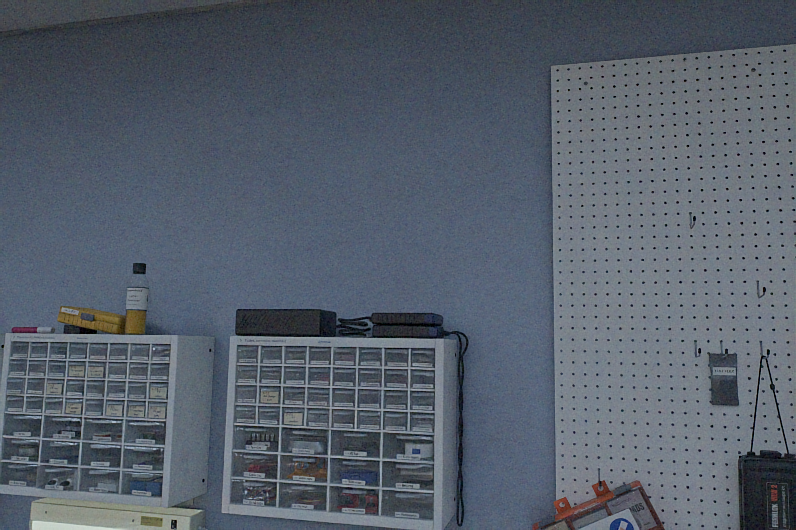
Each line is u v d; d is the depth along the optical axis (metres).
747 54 1.444
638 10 1.536
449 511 1.418
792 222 1.379
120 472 1.538
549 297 1.505
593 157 1.500
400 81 1.664
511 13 1.613
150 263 1.781
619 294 1.467
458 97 1.620
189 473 1.579
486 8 1.631
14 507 1.792
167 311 1.749
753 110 1.426
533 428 1.477
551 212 1.528
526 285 1.521
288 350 1.488
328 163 1.685
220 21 1.821
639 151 1.476
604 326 1.448
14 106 1.966
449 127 1.616
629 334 1.433
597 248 1.472
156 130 1.829
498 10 1.622
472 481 1.496
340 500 1.466
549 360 1.487
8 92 1.979
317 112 1.711
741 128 1.428
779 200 1.391
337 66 1.714
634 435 1.423
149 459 1.578
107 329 1.615
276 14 1.779
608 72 1.515
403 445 1.529
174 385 1.527
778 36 1.451
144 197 1.812
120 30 1.903
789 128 1.406
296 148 1.714
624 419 1.414
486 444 1.499
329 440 1.421
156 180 1.809
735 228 1.406
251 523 1.616
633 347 1.427
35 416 1.729
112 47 1.903
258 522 1.612
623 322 1.439
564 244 1.492
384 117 1.663
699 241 1.421
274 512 1.428
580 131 1.534
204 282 1.732
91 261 1.829
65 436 1.589
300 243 1.677
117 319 1.613
